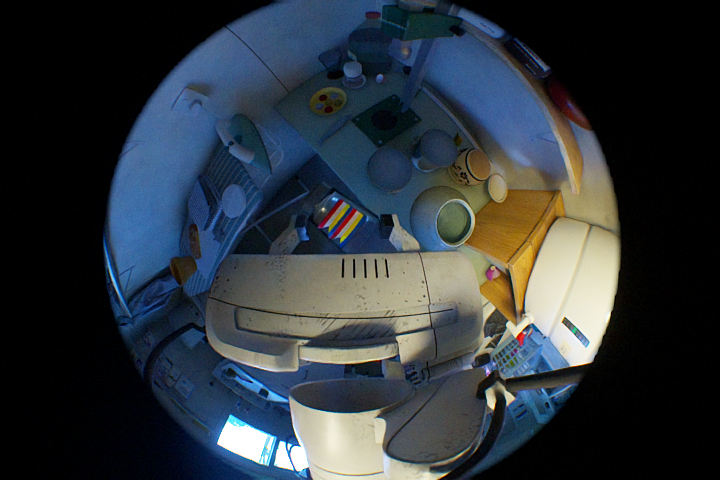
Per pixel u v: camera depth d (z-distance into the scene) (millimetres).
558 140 68
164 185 228
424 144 359
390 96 413
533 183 310
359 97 424
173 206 338
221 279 81
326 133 454
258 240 1376
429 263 104
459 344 73
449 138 347
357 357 59
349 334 78
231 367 661
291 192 1255
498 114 259
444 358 79
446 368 74
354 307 85
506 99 182
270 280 88
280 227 1337
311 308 82
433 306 90
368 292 90
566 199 179
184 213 438
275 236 1360
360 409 82
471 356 77
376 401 84
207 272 501
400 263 102
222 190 408
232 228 444
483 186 494
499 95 192
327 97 421
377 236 1336
